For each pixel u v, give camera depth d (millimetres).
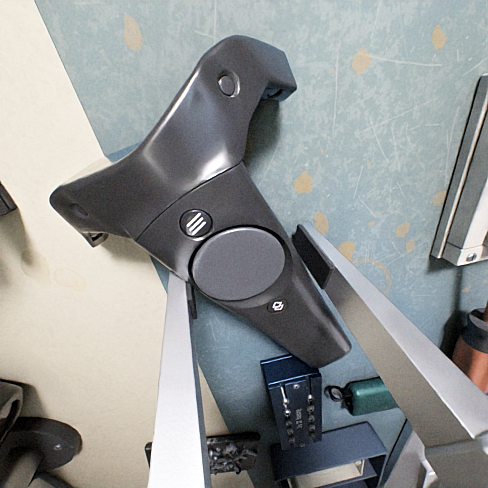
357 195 121
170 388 59
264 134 101
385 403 200
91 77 85
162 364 64
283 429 190
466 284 166
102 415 191
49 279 125
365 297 81
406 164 116
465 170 115
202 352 166
